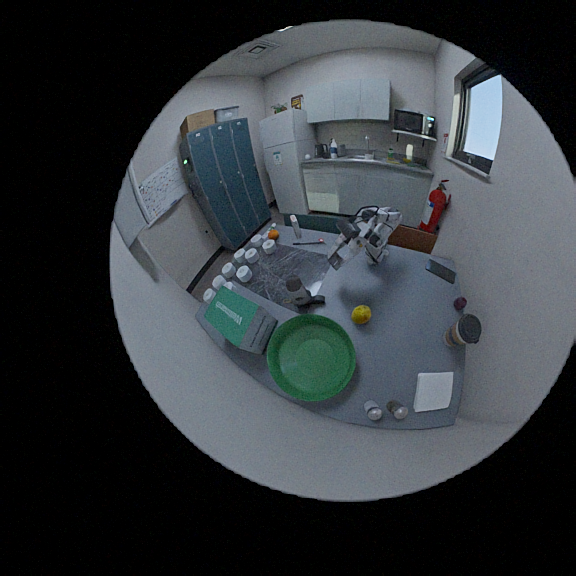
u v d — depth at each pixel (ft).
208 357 0.624
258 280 1.677
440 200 2.764
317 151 5.279
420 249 2.297
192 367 0.334
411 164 4.625
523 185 0.565
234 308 0.981
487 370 0.708
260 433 0.228
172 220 2.477
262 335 1.070
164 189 1.625
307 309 1.441
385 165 4.447
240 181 4.447
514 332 0.589
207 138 1.994
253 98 3.044
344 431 0.527
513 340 0.561
